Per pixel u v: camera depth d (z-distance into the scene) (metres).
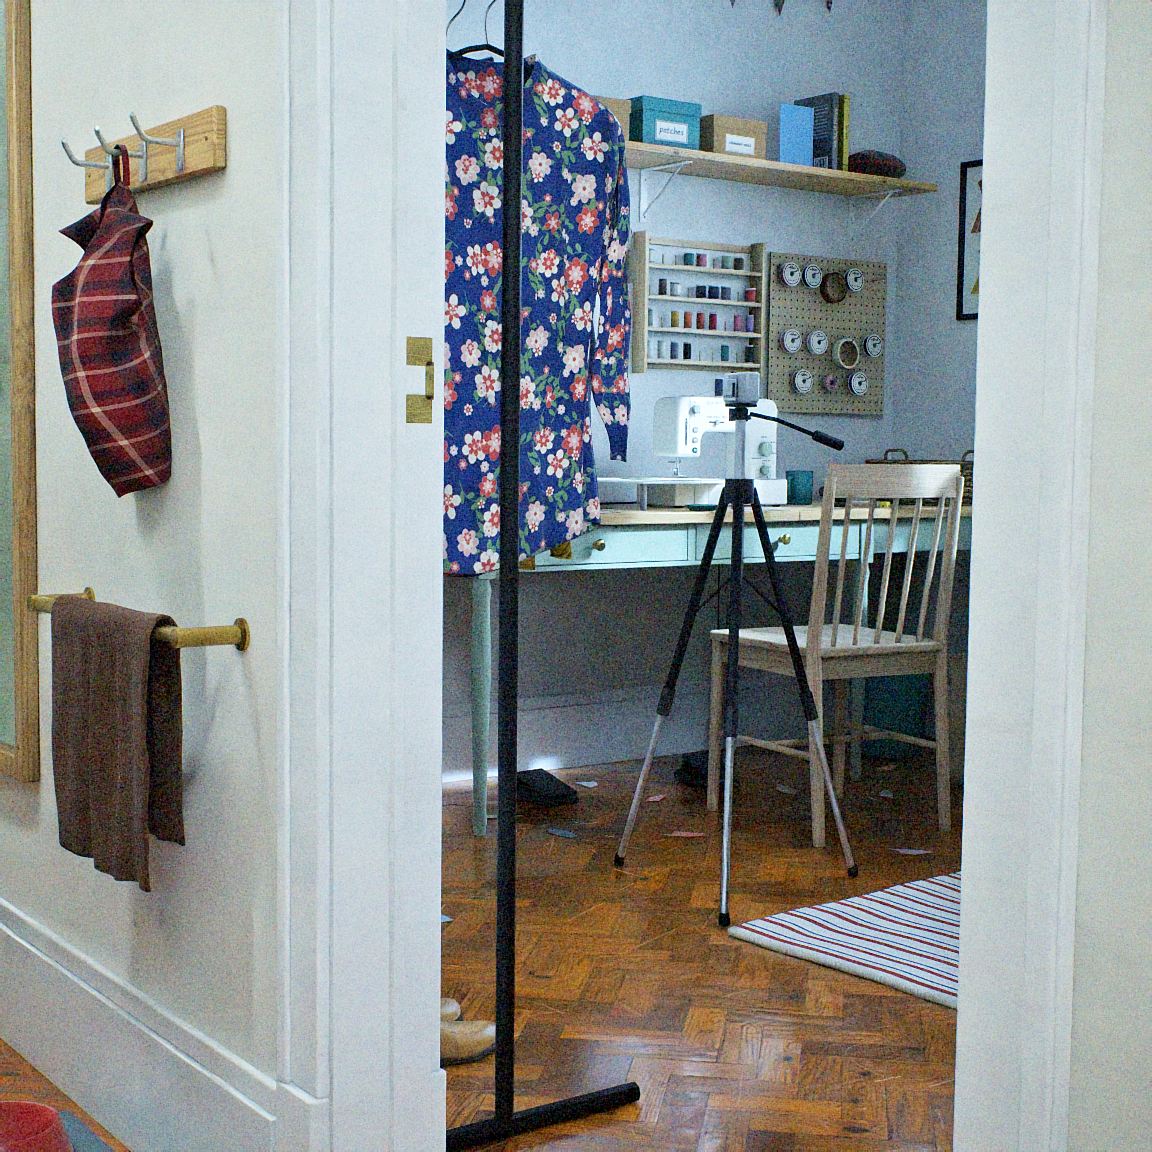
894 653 4.128
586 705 4.984
